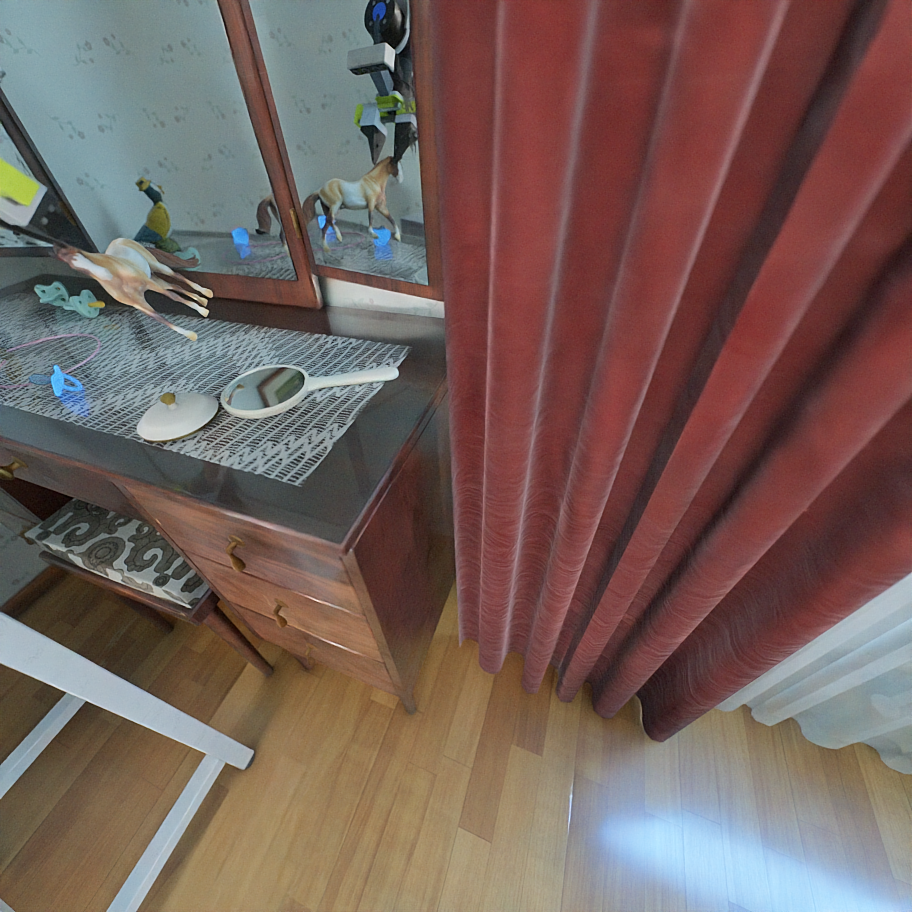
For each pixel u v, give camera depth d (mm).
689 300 334
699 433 345
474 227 352
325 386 527
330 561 410
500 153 268
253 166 582
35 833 784
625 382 331
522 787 792
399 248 542
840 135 208
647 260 268
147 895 714
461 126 306
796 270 248
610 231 320
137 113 591
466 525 662
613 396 343
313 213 587
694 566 473
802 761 797
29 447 483
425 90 413
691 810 754
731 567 432
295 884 713
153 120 589
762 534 388
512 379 376
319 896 701
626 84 263
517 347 352
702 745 824
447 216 344
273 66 483
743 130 258
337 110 473
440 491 624
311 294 702
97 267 436
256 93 520
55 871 743
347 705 914
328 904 694
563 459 496
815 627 441
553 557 543
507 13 224
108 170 675
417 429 471
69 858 755
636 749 825
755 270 265
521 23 222
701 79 207
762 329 276
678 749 822
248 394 513
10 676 1003
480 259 368
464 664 963
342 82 450
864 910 655
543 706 890
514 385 380
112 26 524
